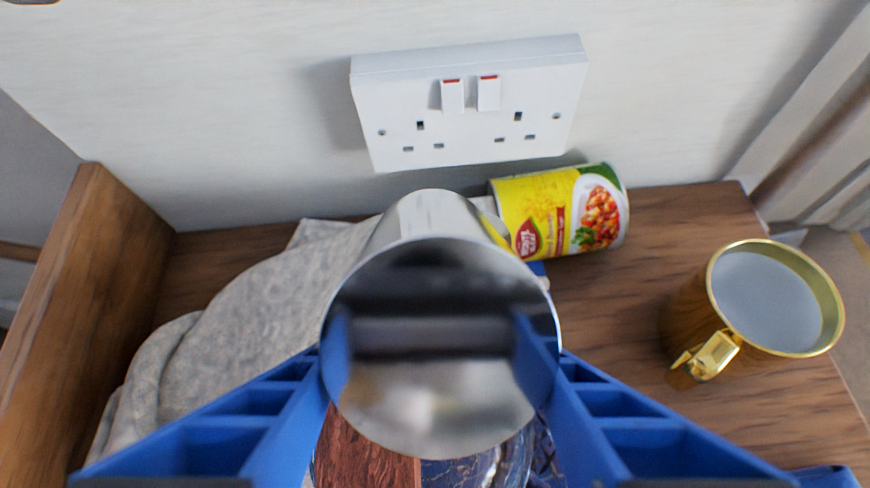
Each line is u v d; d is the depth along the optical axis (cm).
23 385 26.7
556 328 9.9
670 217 42.0
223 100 30.6
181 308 39.8
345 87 30.5
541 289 9.7
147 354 33.2
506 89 28.2
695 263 39.5
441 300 9.7
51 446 28.1
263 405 9.7
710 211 42.1
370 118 29.4
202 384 34.8
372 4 25.5
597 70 31.0
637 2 26.8
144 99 30.0
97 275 33.2
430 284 9.6
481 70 27.0
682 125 36.7
